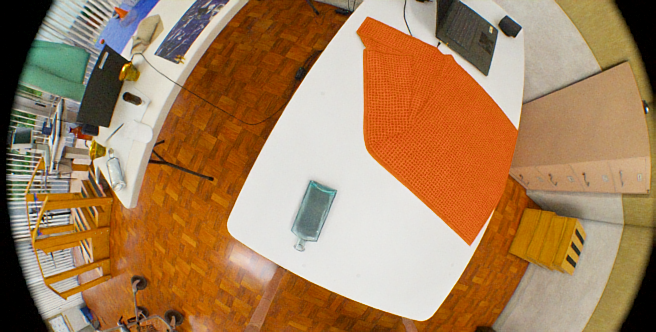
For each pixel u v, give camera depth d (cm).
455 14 54.7
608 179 33.7
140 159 54.3
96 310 116.8
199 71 130.1
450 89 54.8
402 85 54.0
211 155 127.5
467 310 122.7
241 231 53.5
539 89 90.5
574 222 67.7
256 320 67.7
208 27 56.1
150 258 124.2
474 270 124.3
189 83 129.7
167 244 124.9
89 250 93.4
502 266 124.1
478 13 56.7
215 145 127.8
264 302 82.3
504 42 56.2
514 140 54.2
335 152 54.3
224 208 126.2
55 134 38.9
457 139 54.2
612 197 32.5
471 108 54.6
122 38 85.5
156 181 126.8
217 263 124.7
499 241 125.0
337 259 53.2
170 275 123.8
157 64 55.7
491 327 120.7
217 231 125.6
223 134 128.1
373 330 122.7
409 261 53.2
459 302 123.2
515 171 116.0
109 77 43.5
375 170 54.1
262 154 54.3
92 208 105.2
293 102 54.8
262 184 54.0
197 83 129.7
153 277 123.4
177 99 129.3
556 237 79.7
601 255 40.1
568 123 63.5
